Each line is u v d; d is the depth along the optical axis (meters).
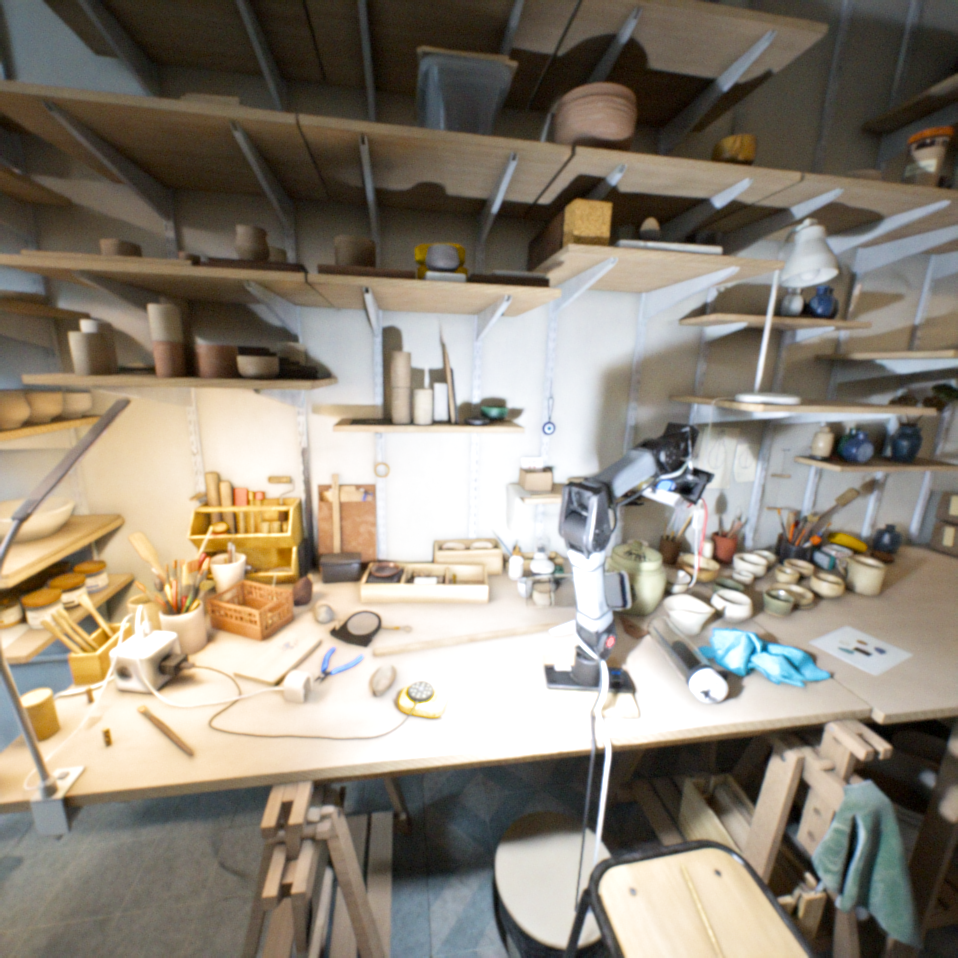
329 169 1.066
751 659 1.082
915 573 1.646
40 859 1.390
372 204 1.144
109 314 1.278
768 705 0.960
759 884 0.843
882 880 0.884
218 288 1.052
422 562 1.613
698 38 1.006
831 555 1.648
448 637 1.147
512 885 1.117
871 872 0.904
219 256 1.287
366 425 1.268
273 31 1.024
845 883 0.909
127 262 0.880
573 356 1.520
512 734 0.863
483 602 1.341
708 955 0.735
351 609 1.287
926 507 1.920
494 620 1.253
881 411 1.238
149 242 1.252
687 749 1.872
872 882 0.902
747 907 0.803
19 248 1.209
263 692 0.953
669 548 1.644
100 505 1.397
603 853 1.198
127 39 1.047
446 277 0.997
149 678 0.926
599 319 1.503
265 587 1.236
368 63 1.052
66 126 0.866
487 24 0.984
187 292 1.129
